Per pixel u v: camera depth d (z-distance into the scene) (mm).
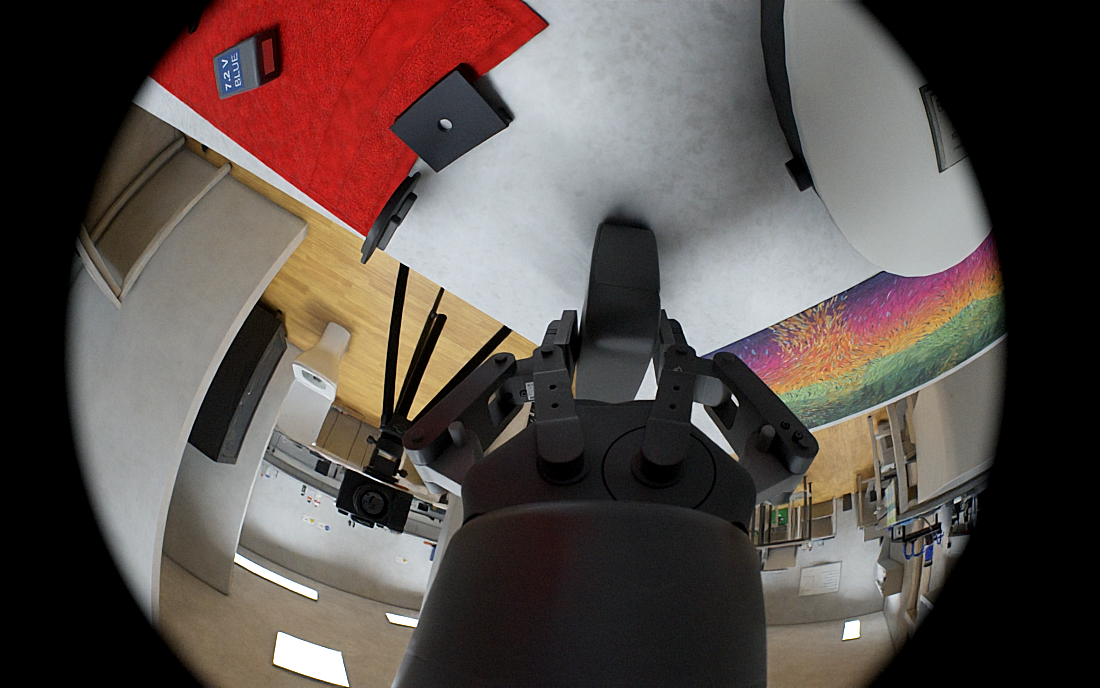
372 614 2790
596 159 148
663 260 193
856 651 1012
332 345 1926
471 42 100
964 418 208
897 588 1147
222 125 123
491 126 133
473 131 136
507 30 94
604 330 138
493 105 125
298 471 3465
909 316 139
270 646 1021
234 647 704
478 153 157
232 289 916
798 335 207
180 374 681
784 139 103
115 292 400
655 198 159
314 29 81
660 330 138
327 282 1593
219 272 881
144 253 541
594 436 93
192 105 94
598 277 144
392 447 551
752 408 90
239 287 940
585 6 81
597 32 91
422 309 1627
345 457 3982
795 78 56
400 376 2454
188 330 741
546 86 119
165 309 667
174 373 661
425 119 129
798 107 65
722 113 107
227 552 1443
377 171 169
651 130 127
